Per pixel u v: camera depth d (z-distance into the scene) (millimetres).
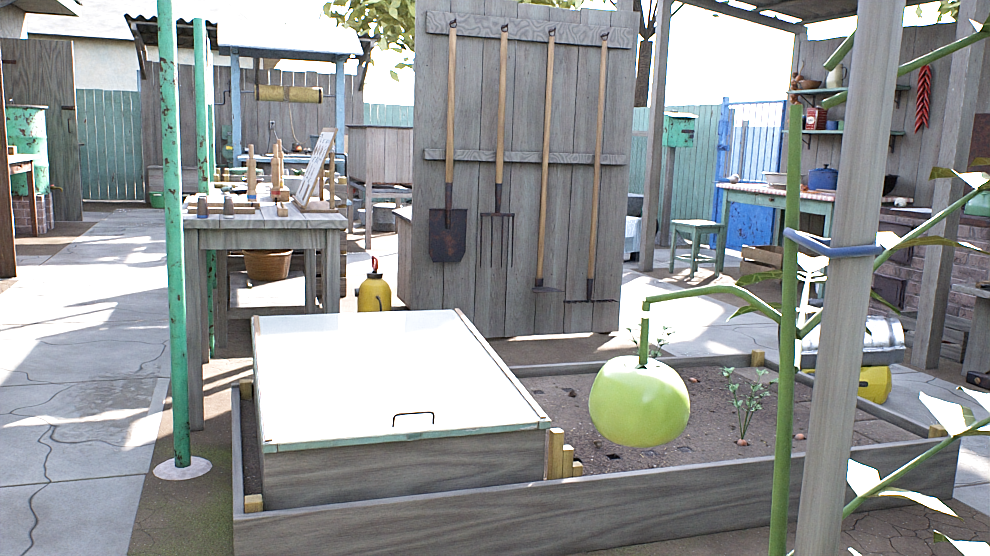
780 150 7188
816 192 5798
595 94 4137
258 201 3108
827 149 6472
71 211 8413
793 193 445
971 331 3842
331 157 3025
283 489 1869
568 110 4107
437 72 3855
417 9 3770
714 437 2478
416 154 3897
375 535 1888
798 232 437
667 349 4171
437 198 3971
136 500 2277
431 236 3931
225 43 7848
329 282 2870
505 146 4035
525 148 4070
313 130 11340
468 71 3902
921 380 3779
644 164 9616
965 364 3878
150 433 2773
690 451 2359
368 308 4139
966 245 470
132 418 2907
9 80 8092
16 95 8128
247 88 10957
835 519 437
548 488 2016
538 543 2037
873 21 390
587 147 4178
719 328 4696
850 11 6207
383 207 8629
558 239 4224
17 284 5177
